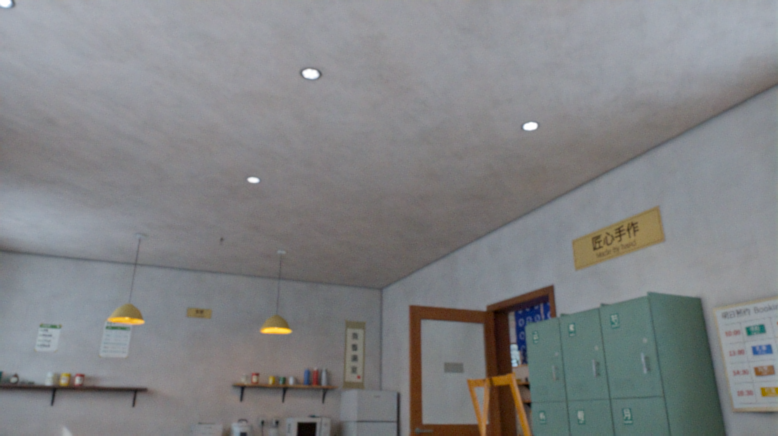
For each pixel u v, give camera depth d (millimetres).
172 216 5499
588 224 4596
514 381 2366
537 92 3413
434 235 6007
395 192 4898
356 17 2793
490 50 3033
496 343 5596
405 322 7478
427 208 5257
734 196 3467
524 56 3081
